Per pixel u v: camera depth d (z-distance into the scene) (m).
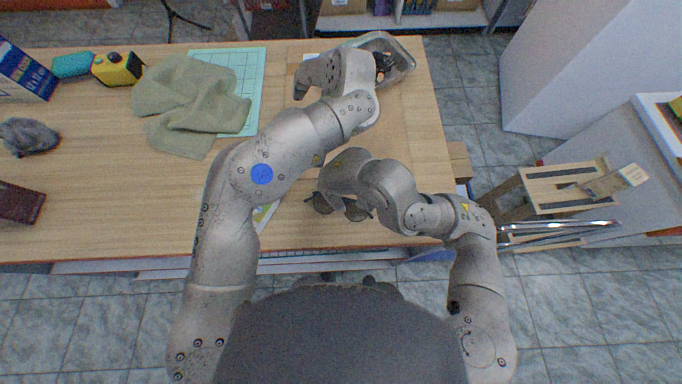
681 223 0.892
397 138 0.568
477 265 0.308
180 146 0.565
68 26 2.096
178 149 0.562
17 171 0.546
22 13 2.164
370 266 1.204
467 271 0.307
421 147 0.564
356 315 0.091
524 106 1.456
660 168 0.945
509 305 1.262
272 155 0.235
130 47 0.693
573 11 1.194
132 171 0.544
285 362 0.079
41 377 1.155
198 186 0.530
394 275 1.320
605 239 1.157
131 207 0.512
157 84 0.583
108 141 0.574
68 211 0.510
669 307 1.255
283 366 0.078
